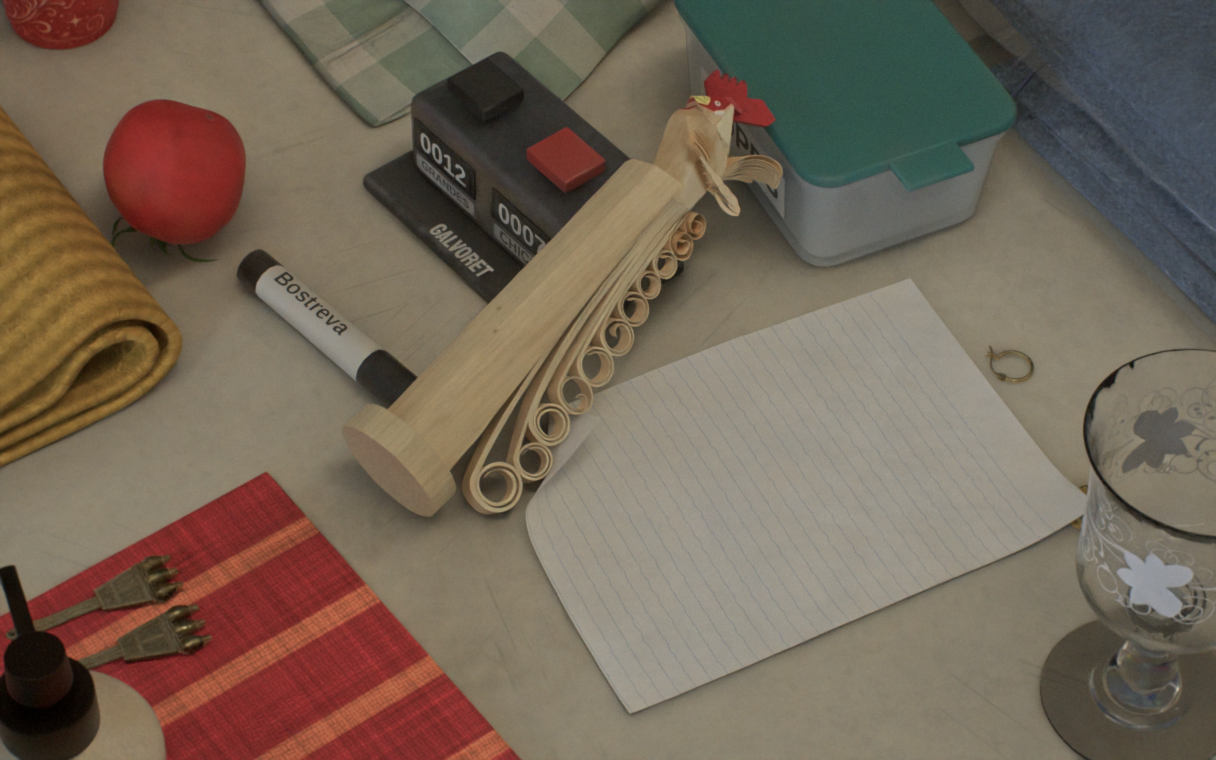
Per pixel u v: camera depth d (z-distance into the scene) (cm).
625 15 130.1
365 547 111.0
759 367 117.6
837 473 113.9
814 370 117.7
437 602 109.3
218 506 111.8
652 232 114.3
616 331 118.9
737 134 122.7
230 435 114.6
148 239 121.8
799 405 116.3
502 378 110.8
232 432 114.7
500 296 112.2
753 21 122.2
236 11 131.8
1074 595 110.3
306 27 130.2
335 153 125.6
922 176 116.2
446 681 106.4
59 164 124.7
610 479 113.4
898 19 122.5
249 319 118.9
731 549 111.2
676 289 120.6
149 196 116.4
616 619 108.8
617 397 116.3
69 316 111.3
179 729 104.7
